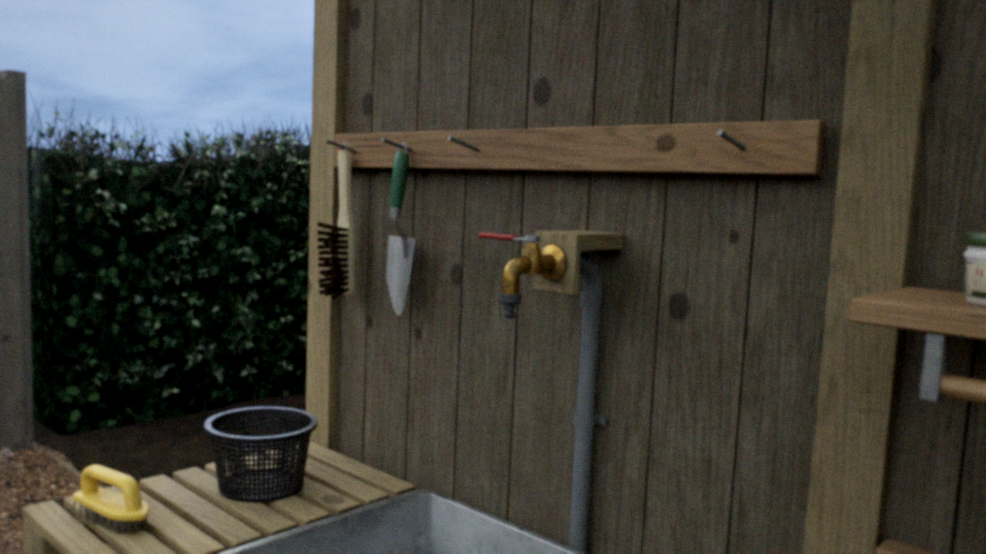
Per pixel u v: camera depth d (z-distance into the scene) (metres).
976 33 0.897
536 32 1.336
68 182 4.038
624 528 1.264
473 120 1.446
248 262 4.838
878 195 0.956
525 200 1.371
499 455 1.444
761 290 1.088
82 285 4.099
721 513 1.146
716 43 1.115
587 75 1.269
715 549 1.155
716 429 1.145
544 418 1.366
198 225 4.600
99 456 3.830
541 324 1.360
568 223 1.310
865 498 0.984
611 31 1.234
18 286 3.768
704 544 1.167
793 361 1.063
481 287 1.454
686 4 1.144
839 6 0.999
